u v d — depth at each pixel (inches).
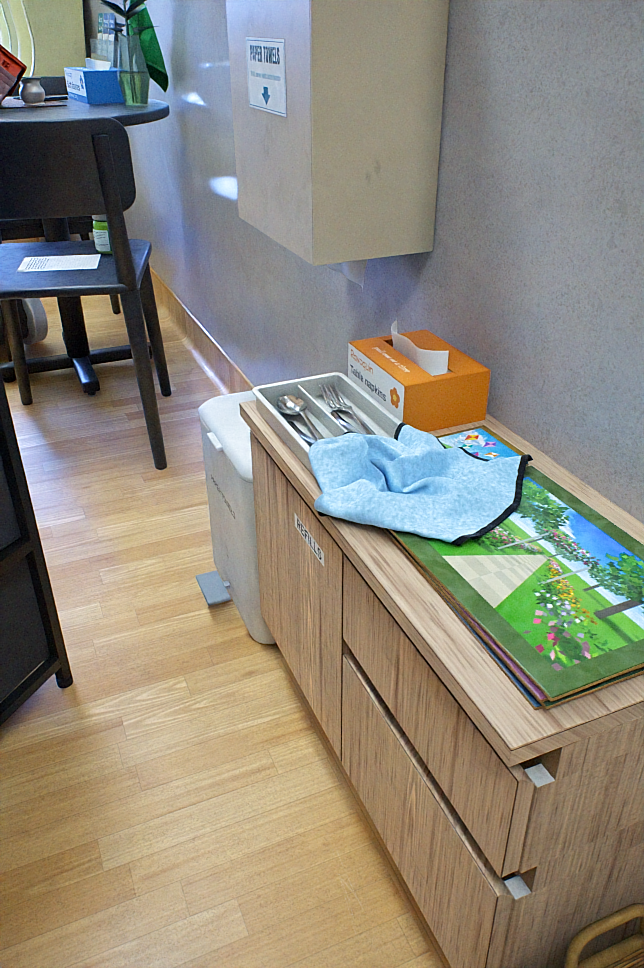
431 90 37.97
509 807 23.89
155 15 86.02
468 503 31.25
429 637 26.00
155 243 112.22
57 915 37.69
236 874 39.36
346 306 54.55
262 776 44.37
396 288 47.15
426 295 44.01
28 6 117.46
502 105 34.54
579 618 25.71
